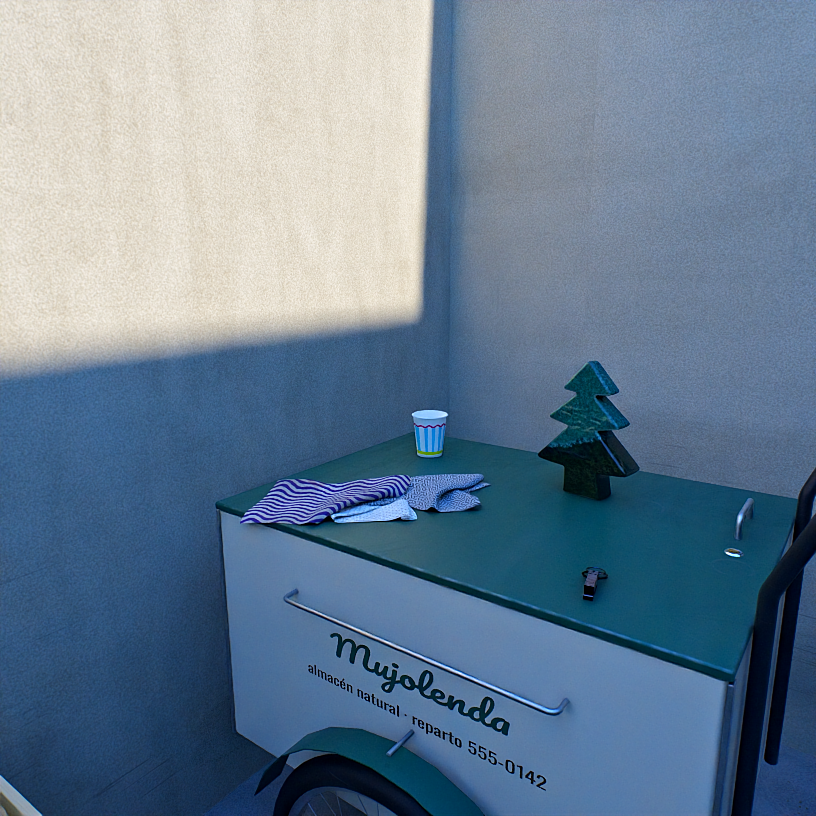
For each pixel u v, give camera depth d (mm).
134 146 1166
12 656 1102
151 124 1186
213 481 1399
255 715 1232
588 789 817
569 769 829
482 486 1243
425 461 1410
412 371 1946
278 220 1456
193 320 1309
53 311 1087
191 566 1379
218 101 1294
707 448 1673
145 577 1292
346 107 1586
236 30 1308
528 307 1906
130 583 1267
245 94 1344
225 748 1522
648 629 760
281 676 1160
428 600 920
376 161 1699
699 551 964
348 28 1558
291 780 1059
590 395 1151
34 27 1012
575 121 1730
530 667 836
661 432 1735
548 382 1911
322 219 1566
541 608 809
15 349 1047
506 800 900
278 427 1533
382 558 954
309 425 1617
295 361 1551
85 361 1141
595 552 963
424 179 1877
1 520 1061
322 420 1653
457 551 969
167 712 1375
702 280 1609
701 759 722
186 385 1315
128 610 1270
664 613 795
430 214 1922
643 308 1706
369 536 1025
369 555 968
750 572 898
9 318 1034
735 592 844
